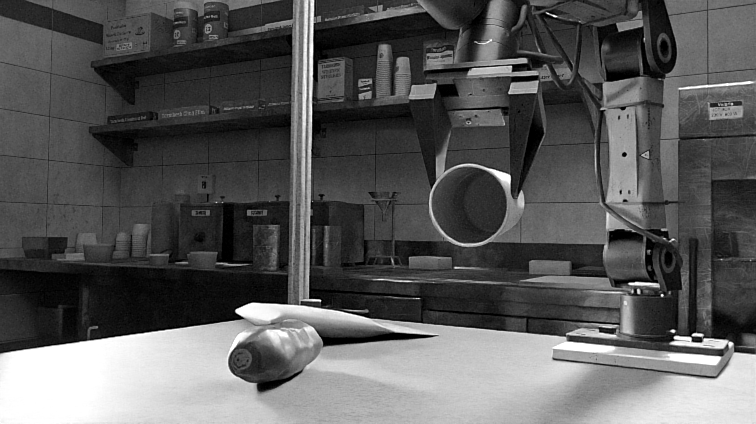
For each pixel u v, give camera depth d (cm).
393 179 270.7
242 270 224.8
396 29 258.3
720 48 214.0
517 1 71.4
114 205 347.1
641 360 81.4
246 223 270.3
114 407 61.0
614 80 91.0
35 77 310.4
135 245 320.1
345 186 281.8
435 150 64.8
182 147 329.0
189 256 250.6
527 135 61.6
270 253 225.8
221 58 305.4
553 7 79.4
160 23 313.0
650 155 86.4
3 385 69.0
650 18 84.5
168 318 238.3
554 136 239.2
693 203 159.9
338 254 234.4
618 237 89.5
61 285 321.2
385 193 249.2
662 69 86.2
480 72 63.8
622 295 89.9
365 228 276.3
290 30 266.7
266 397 65.4
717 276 206.4
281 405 62.5
